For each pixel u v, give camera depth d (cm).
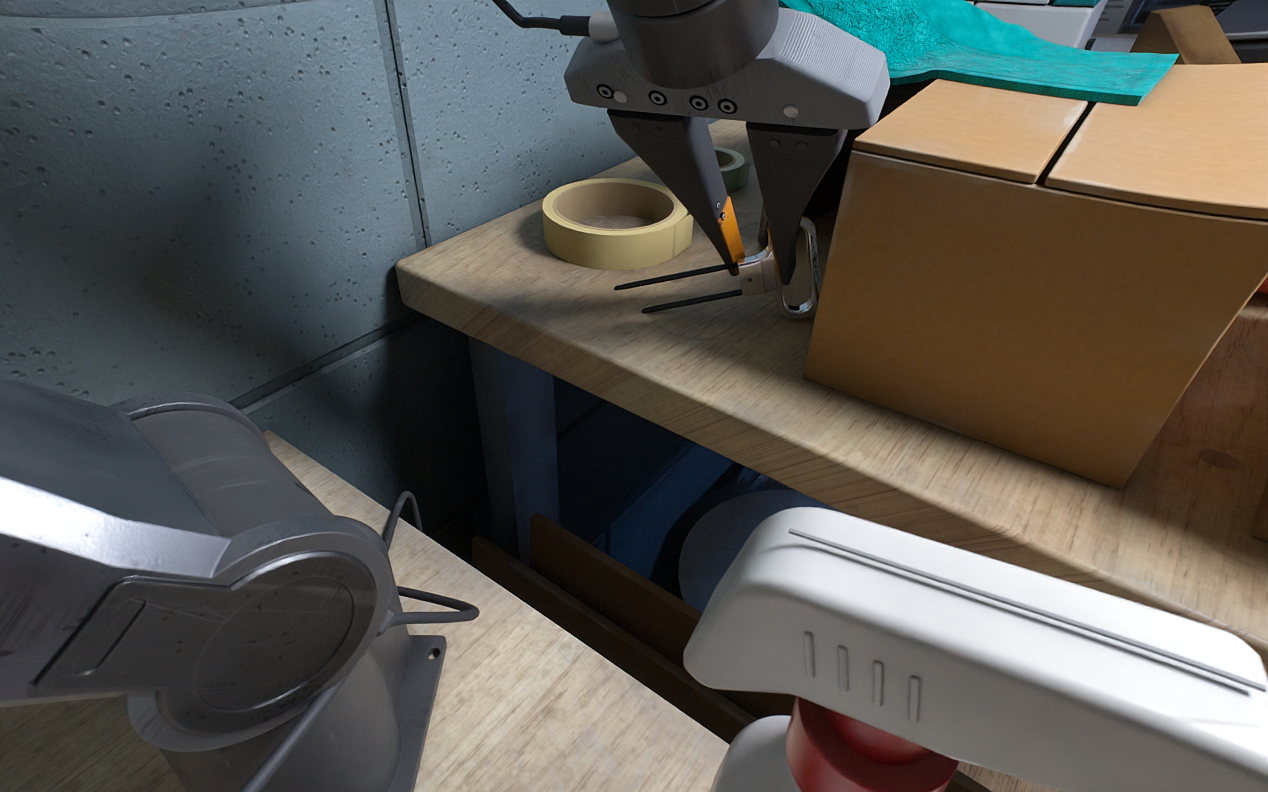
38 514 14.1
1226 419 35.0
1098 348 28.6
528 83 50.7
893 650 12.3
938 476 31.4
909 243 30.6
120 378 36.7
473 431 60.4
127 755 28.7
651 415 38.3
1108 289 27.4
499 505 58.6
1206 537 29.1
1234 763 10.5
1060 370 29.8
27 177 31.1
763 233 48.6
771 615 13.2
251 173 37.9
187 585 15.7
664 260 47.2
